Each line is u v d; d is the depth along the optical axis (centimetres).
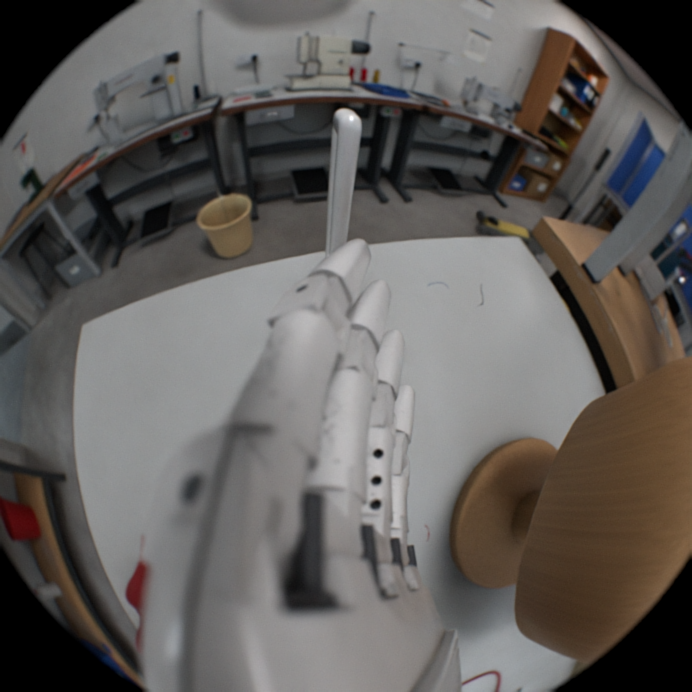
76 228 101.1
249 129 119.7
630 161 81.4
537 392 21.8
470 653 8.8
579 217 158.2
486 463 17.4
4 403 55.1
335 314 5.6
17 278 58.7
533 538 6.9
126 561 10.5
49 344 88.2
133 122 72.3
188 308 22.0
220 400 18.9
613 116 81.1
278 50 71.6
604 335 23.7
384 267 26.2
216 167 110.7
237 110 72.1
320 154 156.2
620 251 17.8
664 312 29.0
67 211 88.2
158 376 18.9
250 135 124.2
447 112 94.1
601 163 67.9
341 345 5.4
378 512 5.0
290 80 78.7
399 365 9.3
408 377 21.3
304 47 59.9
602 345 24.3
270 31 56.3
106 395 17.2
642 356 20.6
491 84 104.2
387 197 161.7
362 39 73.4
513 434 19.8
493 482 16.4
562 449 8.9
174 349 20.2
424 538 15.6
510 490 15.9
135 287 112.7
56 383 80.3
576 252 26.9
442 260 27.8
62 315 98.4
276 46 68.4
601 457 6.0
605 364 28.1
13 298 59.2
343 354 5.4
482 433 19.7
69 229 73.7
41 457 57.8
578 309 32.4
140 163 101.9
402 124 126.0
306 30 61.5
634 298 26.7
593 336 30.1
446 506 16.9
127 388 17.9
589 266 23.8
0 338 58.6
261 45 64.6
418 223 151.9
